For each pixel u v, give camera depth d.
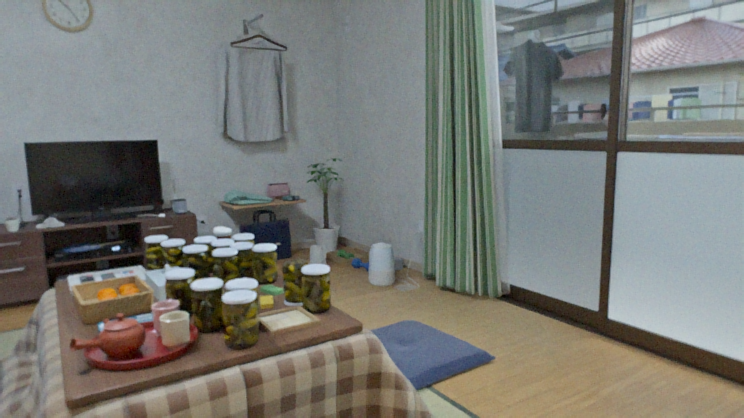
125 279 1.764
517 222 2.834
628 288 2.281
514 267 2.884
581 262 2.514
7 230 2.874
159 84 3.520
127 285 1.715
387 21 3.567
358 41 3.908
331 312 1.569
